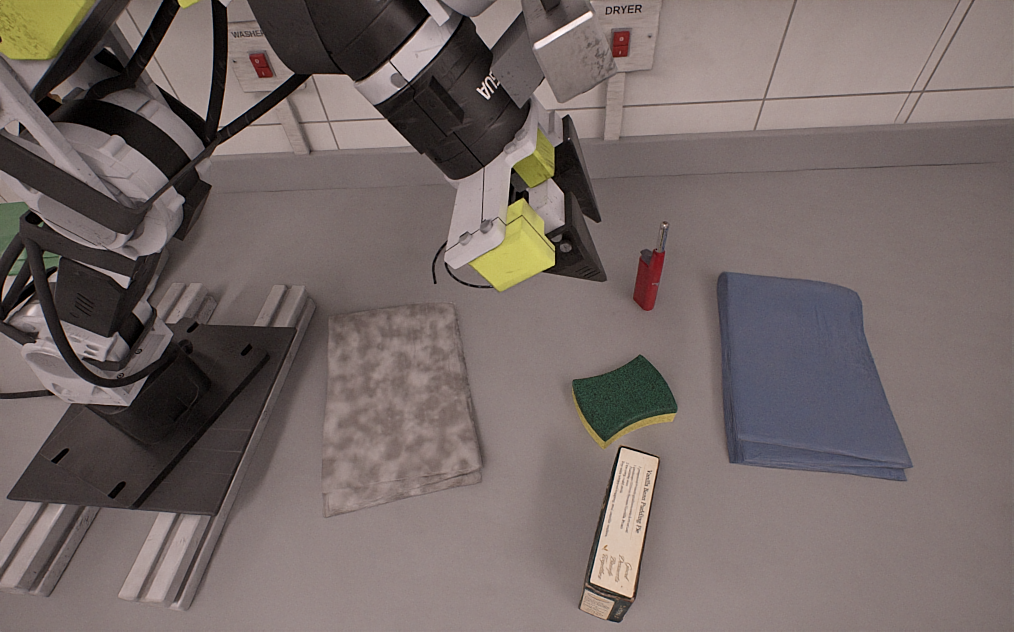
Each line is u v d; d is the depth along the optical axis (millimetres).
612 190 767
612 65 197
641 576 443
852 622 411
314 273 704
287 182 812
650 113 728
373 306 658
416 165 780
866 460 474
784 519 463
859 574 432
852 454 472
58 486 484
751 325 569
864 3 613
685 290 637
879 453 472
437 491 502
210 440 503
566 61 195
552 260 215
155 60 695
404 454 504
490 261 212
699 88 698
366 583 455
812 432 488
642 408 511
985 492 465
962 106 705
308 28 204
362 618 439
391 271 695
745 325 570
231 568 472
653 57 651
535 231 212
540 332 613
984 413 511
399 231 745
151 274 408
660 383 527
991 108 705
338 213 781
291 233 760
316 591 454
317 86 715
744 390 521
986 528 447
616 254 684
